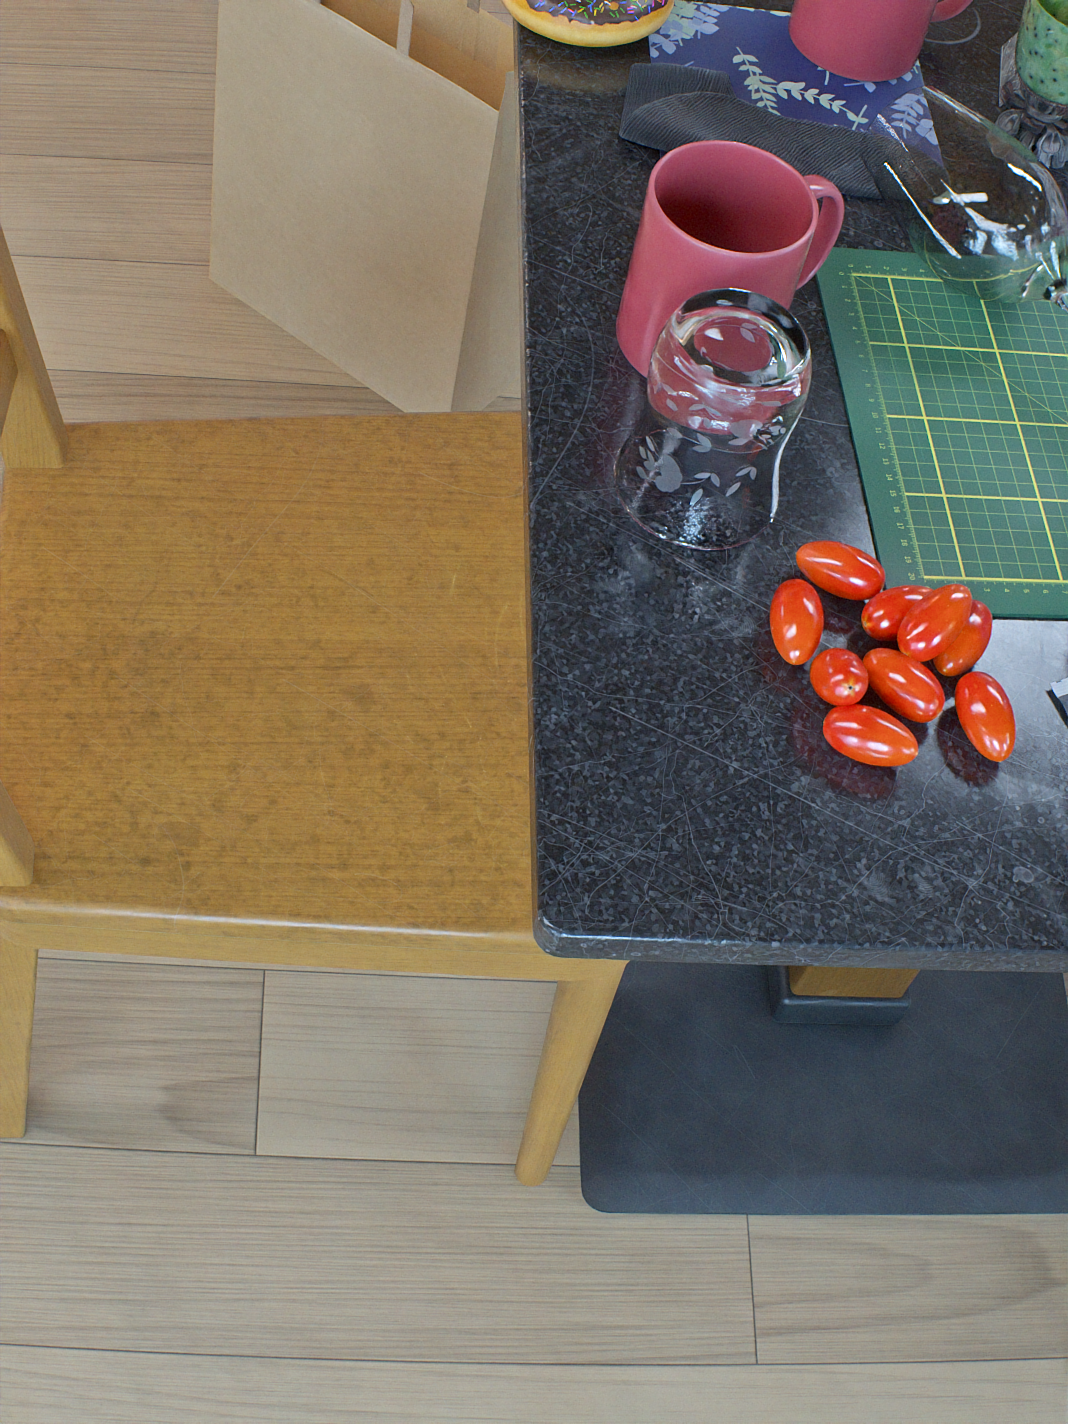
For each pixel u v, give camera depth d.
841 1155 1.520
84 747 1.131
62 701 1.146
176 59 2.167
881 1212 1.505
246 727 1.153
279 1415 1.368
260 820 1.120
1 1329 1.374
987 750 0.835
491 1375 1.405
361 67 1.629
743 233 0.948
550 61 1.074
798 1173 1.507
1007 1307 1.481
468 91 1.720
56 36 2.168
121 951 1.129
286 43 1.669
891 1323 1.463
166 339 1.924
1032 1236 1.516
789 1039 1.571
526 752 1.169
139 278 1.967
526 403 0.929
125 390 1.881
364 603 1.214
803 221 0.904
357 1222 1.457
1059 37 0.991
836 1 1.061
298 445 1.277
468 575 1.236
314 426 1.288
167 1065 1.507
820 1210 1.499
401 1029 1.551
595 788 0.813
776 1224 1.498
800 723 0.844
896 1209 1.507
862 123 1.077
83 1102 1.481
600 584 0.872
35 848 1.091
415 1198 1.474
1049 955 0.799
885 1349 1.451
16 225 1.989
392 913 1.098
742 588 0.881
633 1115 1.518
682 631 0.863
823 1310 1.463
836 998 1.548
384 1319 1.418
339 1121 1.501
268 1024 1.538
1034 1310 1.482
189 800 1.121
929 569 0.899
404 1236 1.456
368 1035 1.544
